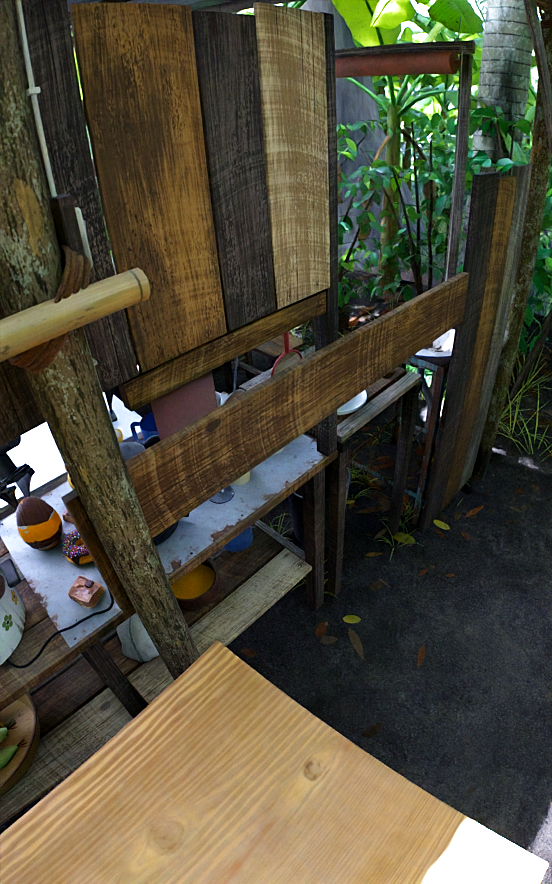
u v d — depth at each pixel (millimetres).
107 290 452
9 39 307
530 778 1189
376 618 1744
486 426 2115
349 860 485
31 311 409
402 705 1453
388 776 576
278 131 726
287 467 1287
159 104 561
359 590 1854
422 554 1977
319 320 1080
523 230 1568
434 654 1597
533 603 1719
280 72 671
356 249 3512
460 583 1838
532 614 1680
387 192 3442
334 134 833
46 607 944
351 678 1552
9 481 1052
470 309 1413
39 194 397
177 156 619
